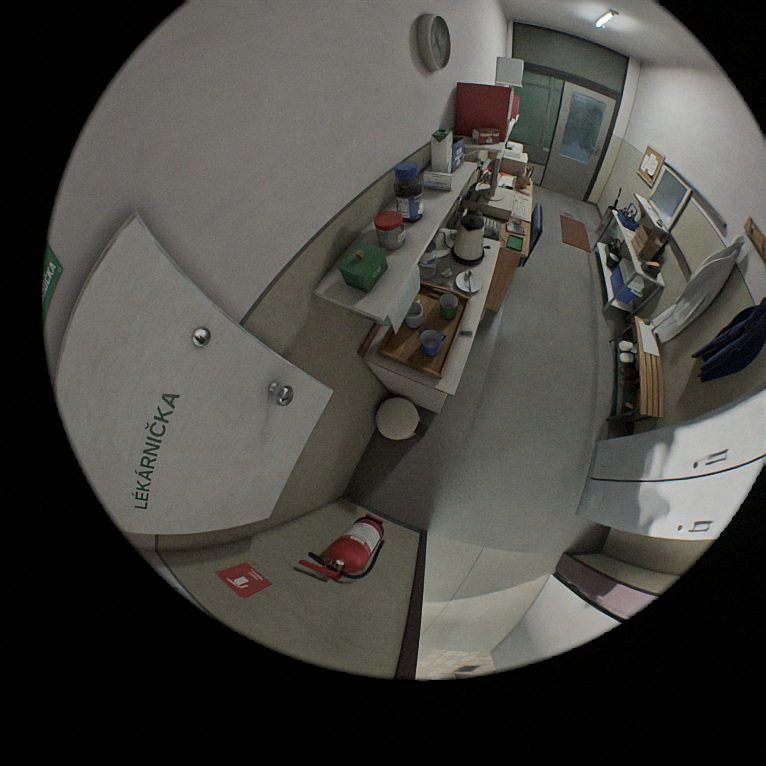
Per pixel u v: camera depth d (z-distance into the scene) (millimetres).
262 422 246
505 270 1516
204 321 150
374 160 544
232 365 191
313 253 464
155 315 97
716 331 559
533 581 572
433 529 974
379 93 428
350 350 765
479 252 1077
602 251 2175
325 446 745
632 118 1564
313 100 285
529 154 3038
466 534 934
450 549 868
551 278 2149
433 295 1007
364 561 388
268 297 376
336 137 386
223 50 83
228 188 228
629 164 1897
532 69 1854
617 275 1767
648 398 949
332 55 248
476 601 529
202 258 225
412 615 199
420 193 567
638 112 1366
